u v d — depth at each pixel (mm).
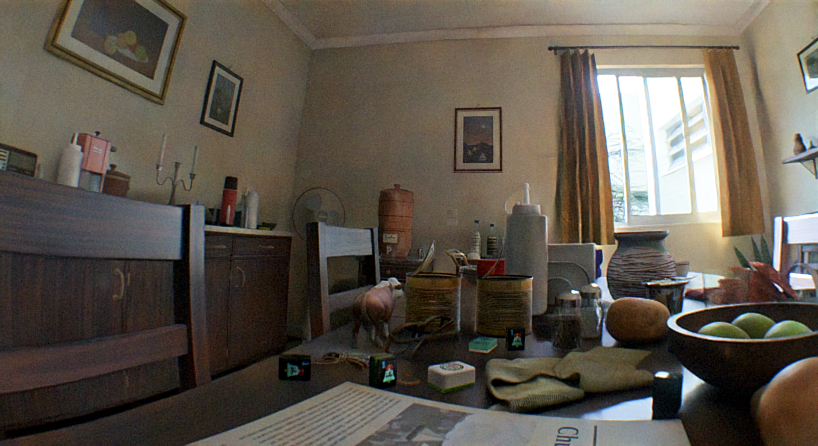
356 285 2885
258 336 1857
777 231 983
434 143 3118
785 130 2298
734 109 2633
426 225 2937
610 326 436
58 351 256
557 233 2751
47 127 1180
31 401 616
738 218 2410
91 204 351
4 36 964
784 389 127
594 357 372
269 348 1937
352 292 1007
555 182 2863
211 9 2230
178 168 1815
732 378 214
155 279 1254
